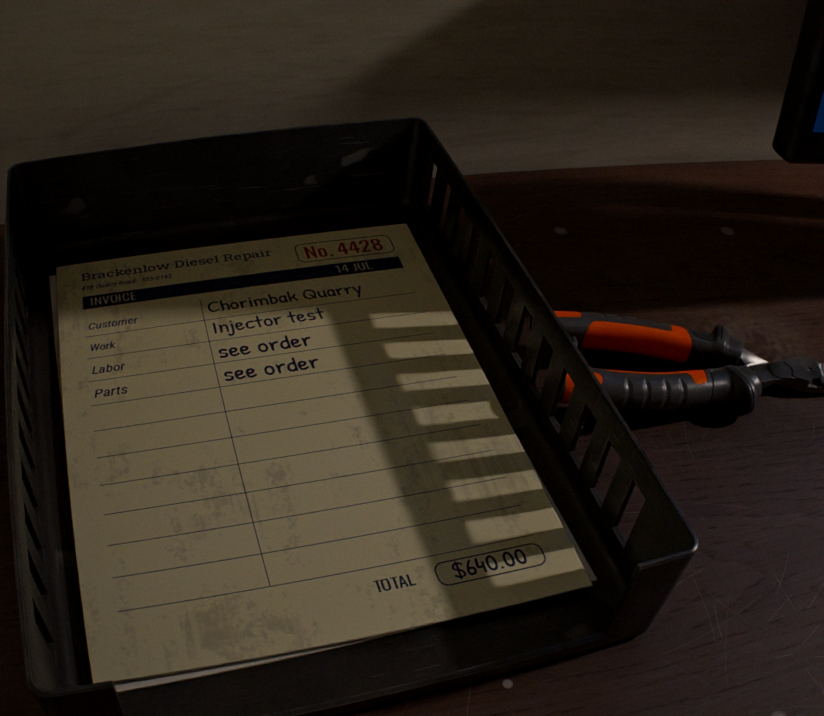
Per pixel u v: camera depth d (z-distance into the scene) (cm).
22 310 48.1
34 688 29.6
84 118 56.9
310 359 51.3
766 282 62.6
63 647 37.3
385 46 60.3
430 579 41.9
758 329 58.7
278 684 37.7
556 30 63.1
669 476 48.9
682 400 50.6
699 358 54.0
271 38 57.4
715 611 42.9
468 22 60.8
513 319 51.1
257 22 56.4
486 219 52.7
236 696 37.0
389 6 58.4
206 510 43.2
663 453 50.1
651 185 69.9
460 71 63.2
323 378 50.3
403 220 62.3
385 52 60.6
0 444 45.4
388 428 48.2
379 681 38.3
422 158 60.6
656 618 42.4
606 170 70.7
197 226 59.4
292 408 48.5
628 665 40.5
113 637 37.7
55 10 51.4
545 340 48.4
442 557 42.8
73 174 54.2
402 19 59.3
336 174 60.7
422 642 39.9
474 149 67.9
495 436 48.6
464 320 55.6
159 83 57.0
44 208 54.8
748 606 43.3
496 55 63.1
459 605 41.0
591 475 45.1
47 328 51.4
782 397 54.3
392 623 40.0
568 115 68.2
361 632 39.5
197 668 37.3
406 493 45.3
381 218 62.2
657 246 64.1
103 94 56.2
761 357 56.8
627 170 71.1
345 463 46.3
